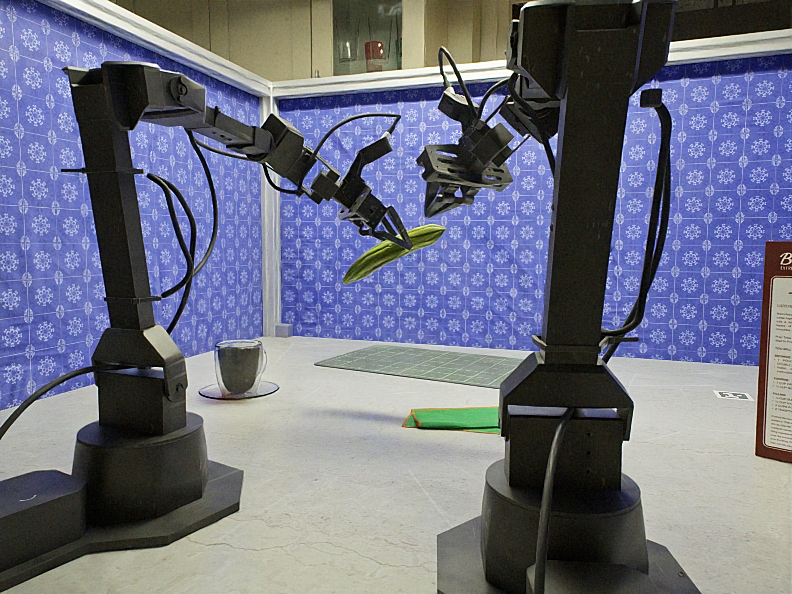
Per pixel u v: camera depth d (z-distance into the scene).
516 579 0.461
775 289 0.771
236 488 0.657
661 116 0.416
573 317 0.451
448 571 0.495
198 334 1.462
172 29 2.212
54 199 1.072
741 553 0.550
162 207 1.330
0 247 0.981
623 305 1.450
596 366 0.462
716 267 1.379
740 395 1.107
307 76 2.048
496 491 0.478
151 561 0.528
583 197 0.419
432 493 0.667
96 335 1.168
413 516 0.612
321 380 1.199
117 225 0.589
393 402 1.038
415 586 0.490
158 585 0.492
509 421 0.486
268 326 1.743
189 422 0.653
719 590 0.492
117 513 0.582
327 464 0.751
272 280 1.719
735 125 1.347
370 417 0.950
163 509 0.595
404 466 0.745
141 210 1.270
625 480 0.501
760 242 1.348
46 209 1.057
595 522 0.439
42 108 1.046
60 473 0.586
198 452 0.630
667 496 0.667
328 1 2.004
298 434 0.866
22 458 0.776
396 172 1.613
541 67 0.410
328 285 1.705
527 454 0.484
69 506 0.540
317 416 0.954
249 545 0.554
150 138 1.290
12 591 0.488
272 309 1.726
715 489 0.688
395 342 1.650
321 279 1.711
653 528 0.593
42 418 0.947
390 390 1.121
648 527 0.595
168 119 0.661
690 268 1.397
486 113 1.523
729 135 1.352
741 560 0.538
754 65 1.328
